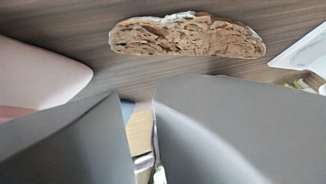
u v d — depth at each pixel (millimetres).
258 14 103
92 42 89
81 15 72
